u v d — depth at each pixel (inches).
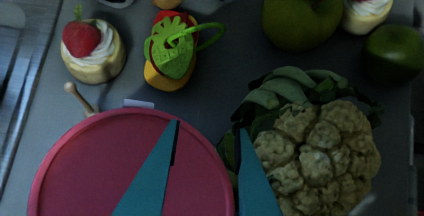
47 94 22.45
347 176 15.47
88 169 13.49
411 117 26.02
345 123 15.38
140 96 22.28
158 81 21.95
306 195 15.39
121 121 14.24
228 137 15.64
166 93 22.29
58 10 23.89
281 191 15.52
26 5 24.06
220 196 14.57
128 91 22.39
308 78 16.51
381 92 22.00
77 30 20.53
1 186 20.88
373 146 16.47
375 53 20.11
